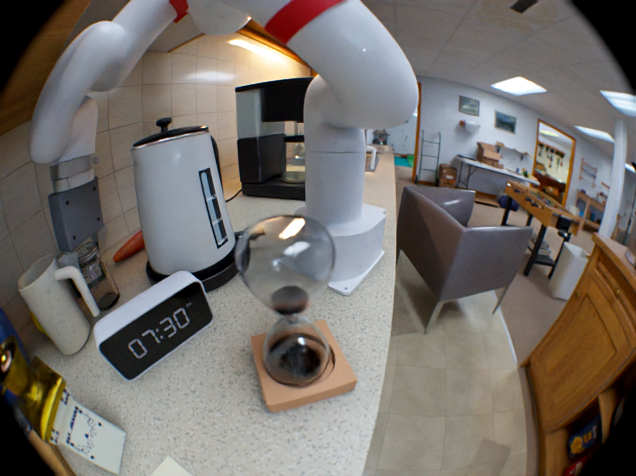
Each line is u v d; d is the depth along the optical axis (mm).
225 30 170
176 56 421
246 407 164
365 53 125
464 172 4040
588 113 1044
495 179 3829
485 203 3531
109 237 396
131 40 110
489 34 988
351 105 166
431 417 784
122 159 392
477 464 464
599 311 352
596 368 246
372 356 219
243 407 164
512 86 2093
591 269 466
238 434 139
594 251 455
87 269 198
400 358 1135
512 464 358
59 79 58
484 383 873
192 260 282
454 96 3364
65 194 146
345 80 142
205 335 236
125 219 440
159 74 399
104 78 116
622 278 231
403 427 766
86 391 117
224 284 320
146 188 228
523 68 1290
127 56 123
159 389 161
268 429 147
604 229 1150
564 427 290
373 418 156
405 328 1328
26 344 100
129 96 343
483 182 3970
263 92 505
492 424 633
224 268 330
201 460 107
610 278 316
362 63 130
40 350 116
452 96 3381
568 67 585
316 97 220
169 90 459
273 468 113
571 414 260
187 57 460
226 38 569
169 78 439
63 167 132
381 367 205
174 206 249
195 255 283
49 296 123
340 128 261
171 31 271
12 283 111
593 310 400
